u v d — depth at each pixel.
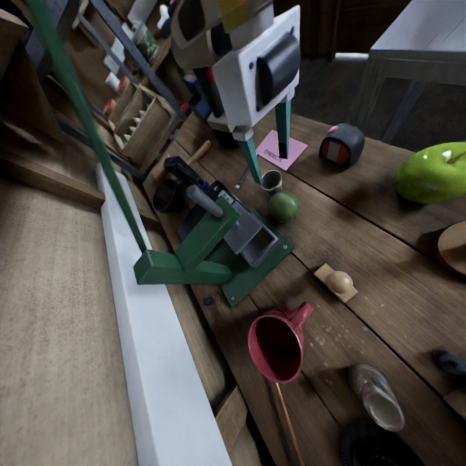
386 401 0.176
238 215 0.202
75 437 0.161
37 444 0.144
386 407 0.175
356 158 0.288
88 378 0.197
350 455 0.208
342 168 0.311
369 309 0.240
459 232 0.205
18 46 0.351
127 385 0.212
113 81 1.313
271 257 0.327
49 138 0.522
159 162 0.720
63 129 0.541
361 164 0.295
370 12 1.026
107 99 1.470
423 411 0.193
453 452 0.176
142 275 0.177
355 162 0.301
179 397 0.218
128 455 0.178
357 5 1.058
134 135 0.698
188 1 0.145
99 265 0.322
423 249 0.227
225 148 0.507
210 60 0.274
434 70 0.304
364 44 1.172
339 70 1.316
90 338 0.227
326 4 1.166
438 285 0.212
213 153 0.533
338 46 1.297
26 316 0.196
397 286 0.231
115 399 0.202
